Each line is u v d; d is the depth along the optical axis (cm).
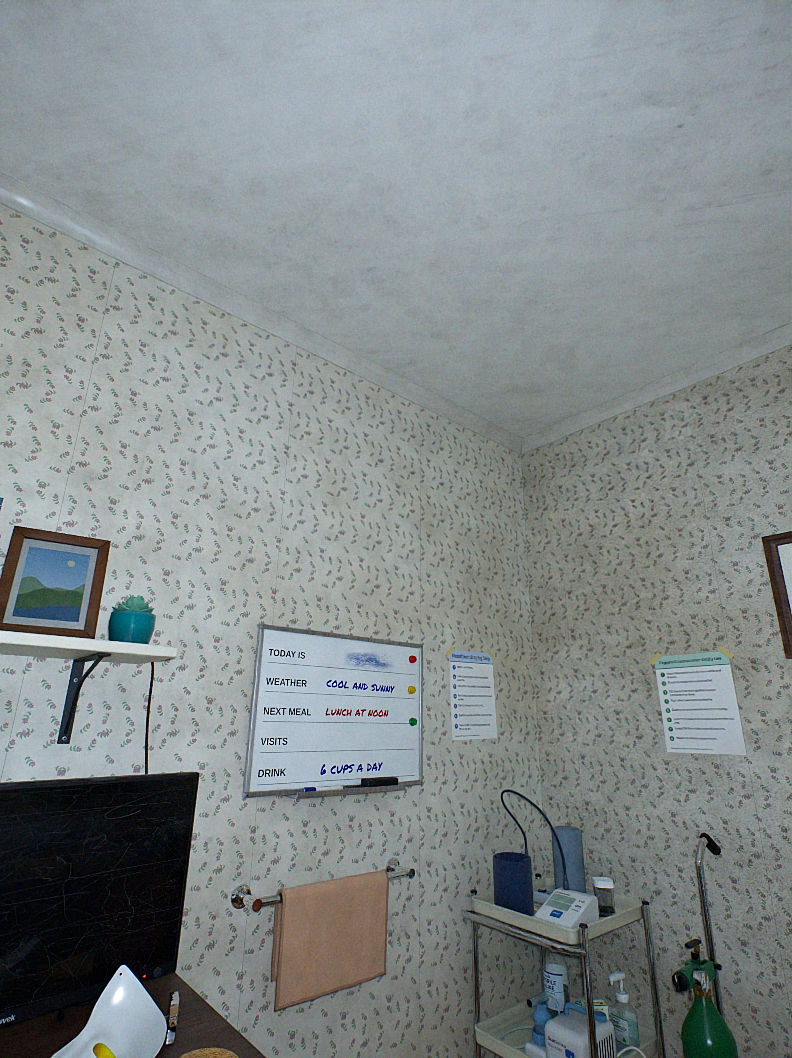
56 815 92.8
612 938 168.5
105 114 111.2
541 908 148.4
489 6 93.2
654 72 102.2
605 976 167.7
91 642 97.4
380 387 192.3
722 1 92.0
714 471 175.9
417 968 148.9
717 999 133.7
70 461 122.6
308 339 173.3
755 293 153.8
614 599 192.0
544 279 150.4
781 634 151.5
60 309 128.9
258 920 125.6
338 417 176.5
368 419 184.9
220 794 126.7
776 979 137.7
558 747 195.8
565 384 196.9
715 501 173.7
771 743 149.1
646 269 146.4
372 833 149.6
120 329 137.0
